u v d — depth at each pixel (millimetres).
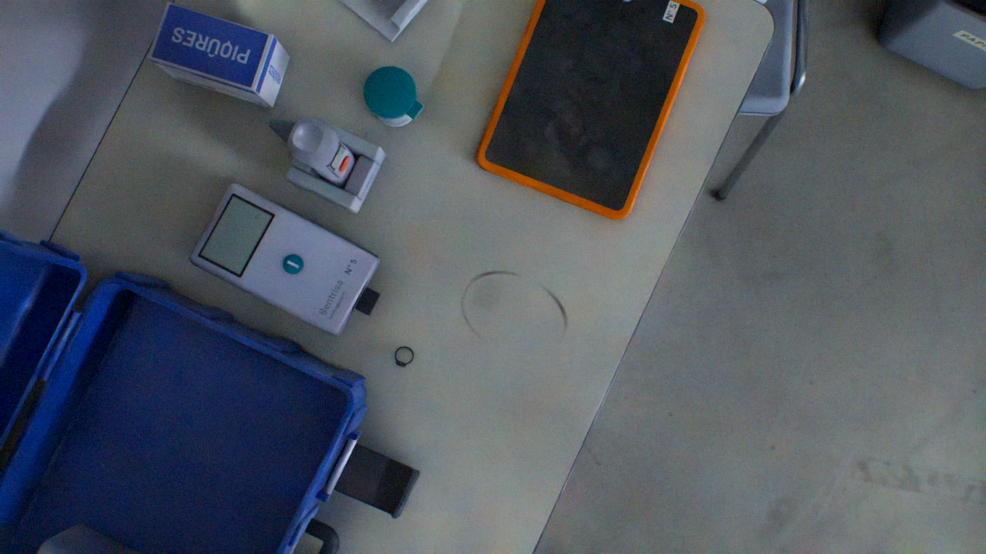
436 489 947
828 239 1712
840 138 1728
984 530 1670
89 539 900
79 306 962
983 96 1735
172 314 955
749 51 985
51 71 941
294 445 945
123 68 1079
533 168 961
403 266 966
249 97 950
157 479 942
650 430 1683
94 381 949
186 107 979
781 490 1675
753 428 1684
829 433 1684
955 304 1703
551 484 948
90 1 951
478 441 951
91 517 939
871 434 1684
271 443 945
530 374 957
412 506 946
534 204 971
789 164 1724
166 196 971
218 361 952
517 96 967
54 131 999
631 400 1688
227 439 945
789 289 1705
